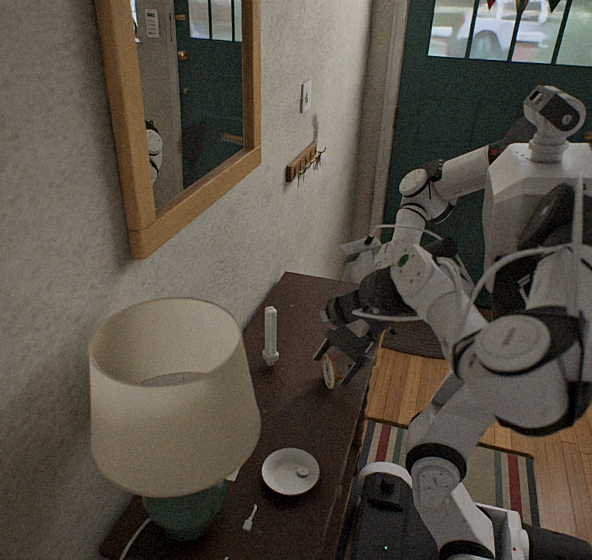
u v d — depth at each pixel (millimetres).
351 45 2144
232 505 928
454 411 1159
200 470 689
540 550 1348
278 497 946
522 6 2285
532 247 763
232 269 1279
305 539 877
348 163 2545
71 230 686
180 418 649
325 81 1836
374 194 2865
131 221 797
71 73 636
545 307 587
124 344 800
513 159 936
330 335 1194
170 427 650
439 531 1375
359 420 1810
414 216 1241
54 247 661
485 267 1050
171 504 798
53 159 632
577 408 569
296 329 1400
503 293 961
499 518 1481
